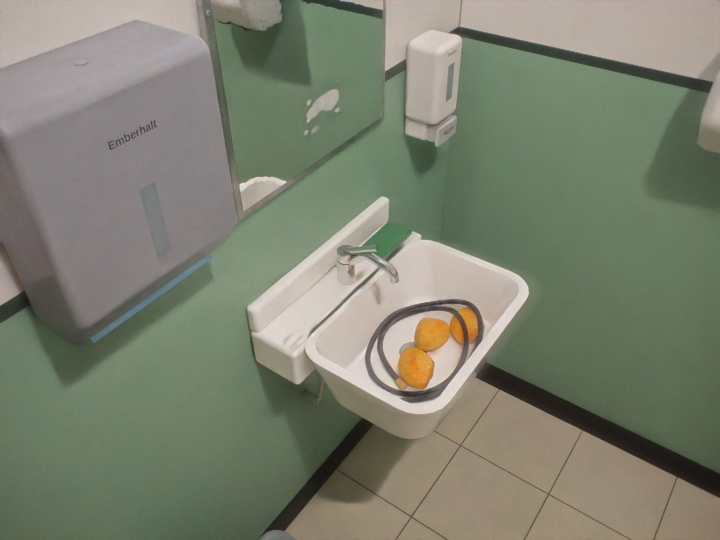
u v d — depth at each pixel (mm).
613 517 1904
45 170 683
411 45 1428
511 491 1973
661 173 1519
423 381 1367
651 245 1634
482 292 1519
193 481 1388
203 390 1294
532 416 2187
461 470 2031
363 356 1458
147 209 820
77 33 795
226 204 942
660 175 1523
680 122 1431
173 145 817
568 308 1902
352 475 2023
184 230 890
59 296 781
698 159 1451
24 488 998
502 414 2195
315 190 1360
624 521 1894
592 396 2036
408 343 1485
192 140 840
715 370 1720
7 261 832
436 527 1887
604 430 2079
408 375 1372
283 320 1366
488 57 1621
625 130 1514
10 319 867
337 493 1975
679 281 1642
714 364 1712
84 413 1045
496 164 1779
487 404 2229
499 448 2091
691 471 1955
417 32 1467
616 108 1499
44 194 692
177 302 1131
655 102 1440
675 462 1973
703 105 1384
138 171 786
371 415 1301
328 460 1960
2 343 870
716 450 1861
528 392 2196
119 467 1168
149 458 1231
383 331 1499
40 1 744
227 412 1398
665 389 1852
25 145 654
